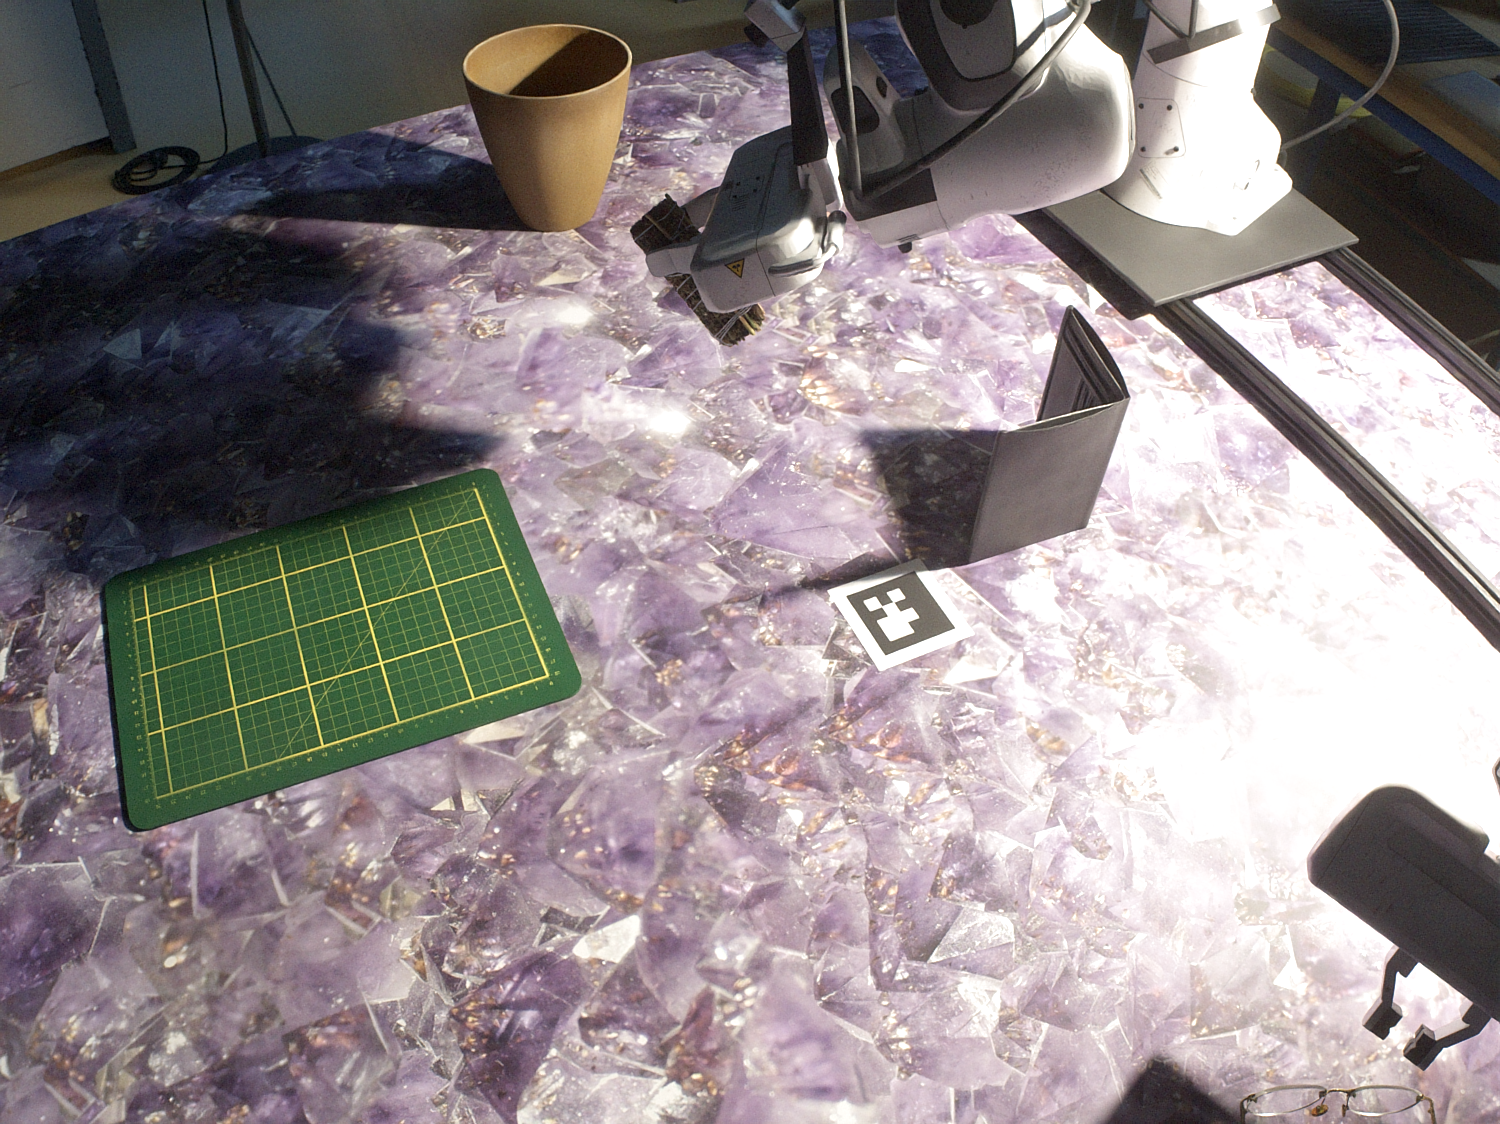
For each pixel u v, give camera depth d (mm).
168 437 926
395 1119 598
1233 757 756
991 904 689
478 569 841
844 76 644
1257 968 661
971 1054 630
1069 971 661
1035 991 654
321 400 956
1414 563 871
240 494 887
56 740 740
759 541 868
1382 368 1026
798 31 692
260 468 905
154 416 942
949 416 959
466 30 3335
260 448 919
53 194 2784
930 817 726
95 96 2762
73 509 873
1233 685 793
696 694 781
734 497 895
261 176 1180
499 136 1012
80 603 814
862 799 733
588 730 761
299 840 703
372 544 854
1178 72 1018
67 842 692
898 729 767
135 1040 615
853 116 658
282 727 752
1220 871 702
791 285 718
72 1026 617
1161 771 749
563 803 727
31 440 923
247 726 751
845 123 662
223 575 832
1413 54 1571
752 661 799
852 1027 640
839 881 697
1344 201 2895
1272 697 787
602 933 673
